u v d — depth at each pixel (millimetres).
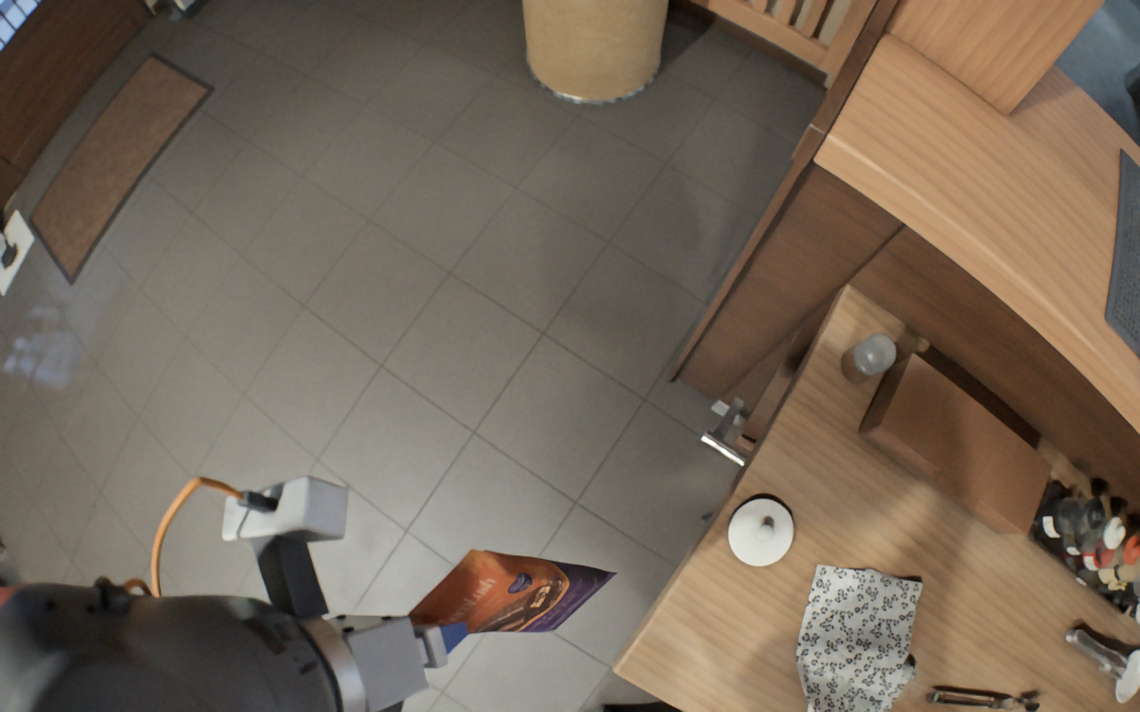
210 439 1521
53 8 1402
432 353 1588
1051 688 591
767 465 675
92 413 1527
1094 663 594
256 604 237
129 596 167
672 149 1742
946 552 648
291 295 1625
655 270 1649
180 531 1453
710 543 654
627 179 1715
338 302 1620
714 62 1831
